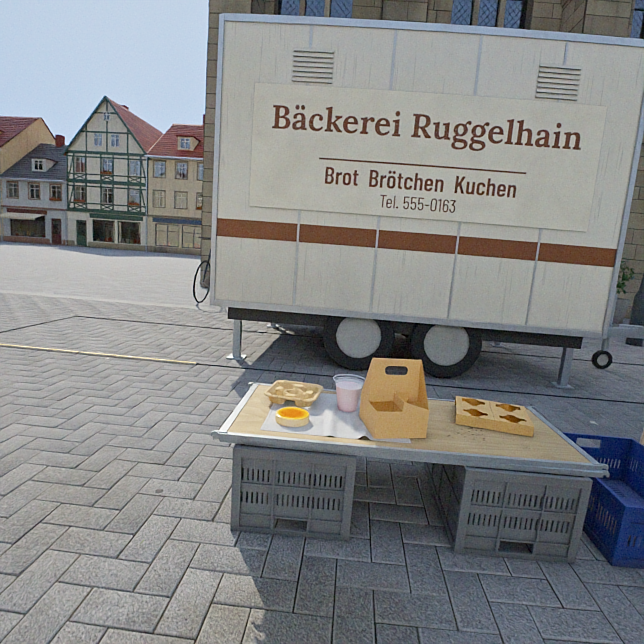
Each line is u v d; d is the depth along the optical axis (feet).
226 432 4.393
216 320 17.394
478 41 9.587
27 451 5.756
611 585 4.070
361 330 11.092
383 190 10.251
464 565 4.231
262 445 4.428
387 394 4.827
